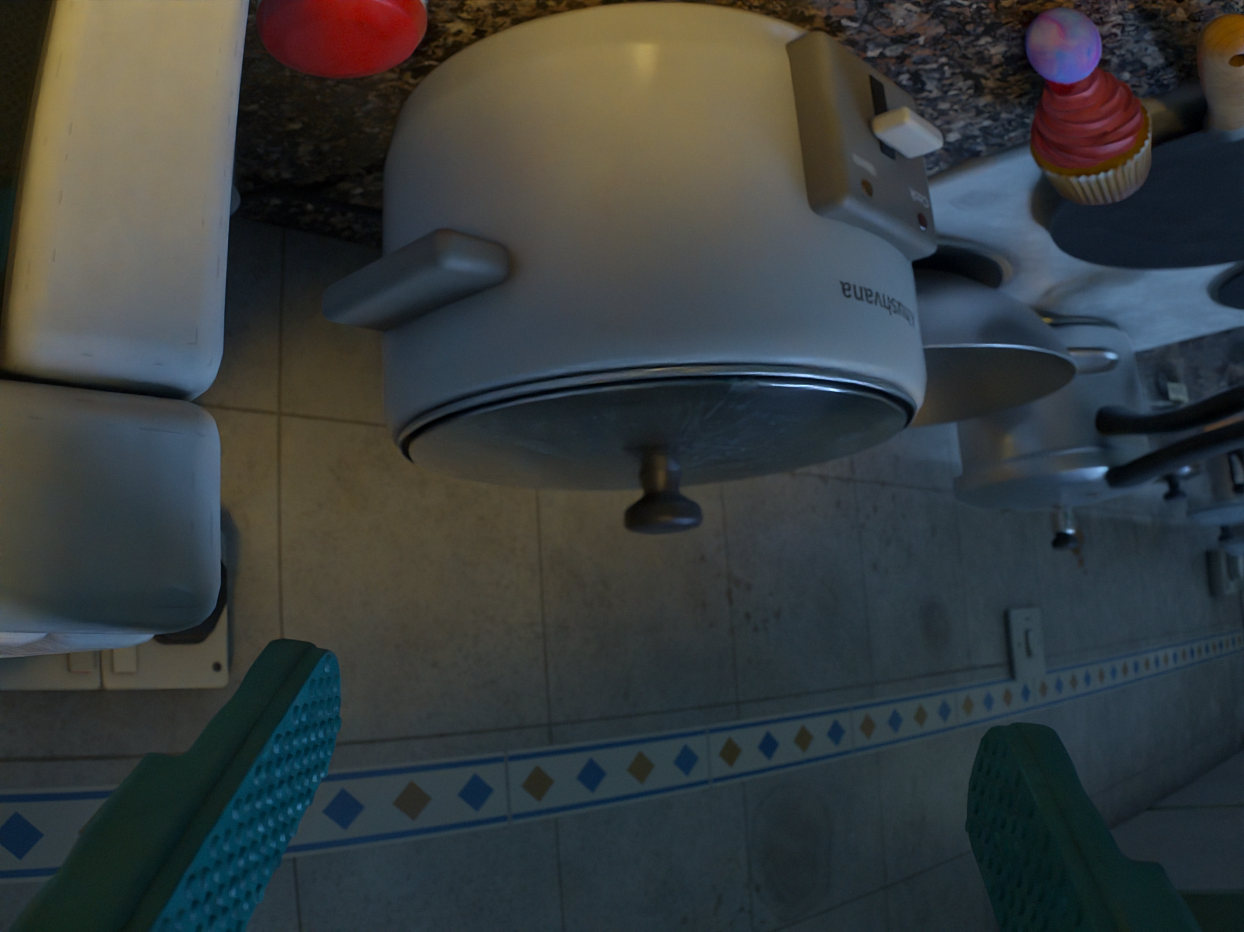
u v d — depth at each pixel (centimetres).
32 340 16.3
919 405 48.4
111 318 17.2
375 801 62.5
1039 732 16.9
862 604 101.8
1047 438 91.0
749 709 87.8
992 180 63.4
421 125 44.4
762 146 40.6
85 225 17.1
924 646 108.5
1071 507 141.8
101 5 17.7
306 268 65.8
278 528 61.5
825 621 97.2
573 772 73.7
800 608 94.9
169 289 18.1
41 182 16.7
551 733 73.0
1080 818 14.5
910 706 104.8
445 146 42.9
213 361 18.7
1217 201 63.7
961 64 50.2
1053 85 48.1
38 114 16.9
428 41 45.8
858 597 101.5
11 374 16.6
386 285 39.3
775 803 88.0
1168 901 12.7
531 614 73.7
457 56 44.0
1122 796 140.9
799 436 46.0
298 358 64.4
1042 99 50.1
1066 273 81.2
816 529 98.6
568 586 76.5
